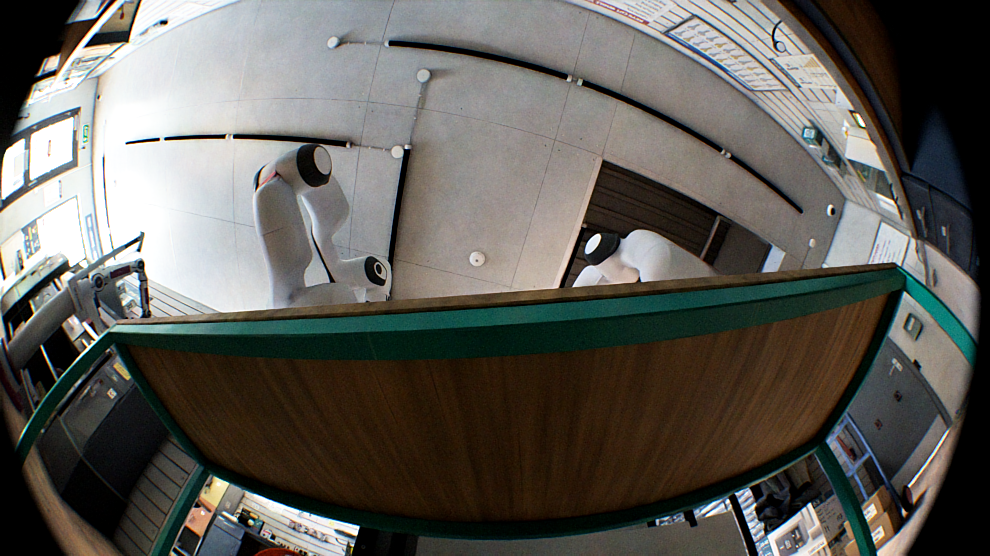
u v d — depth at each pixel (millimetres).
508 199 1915
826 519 598
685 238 3763
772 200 1698
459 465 279
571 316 169
